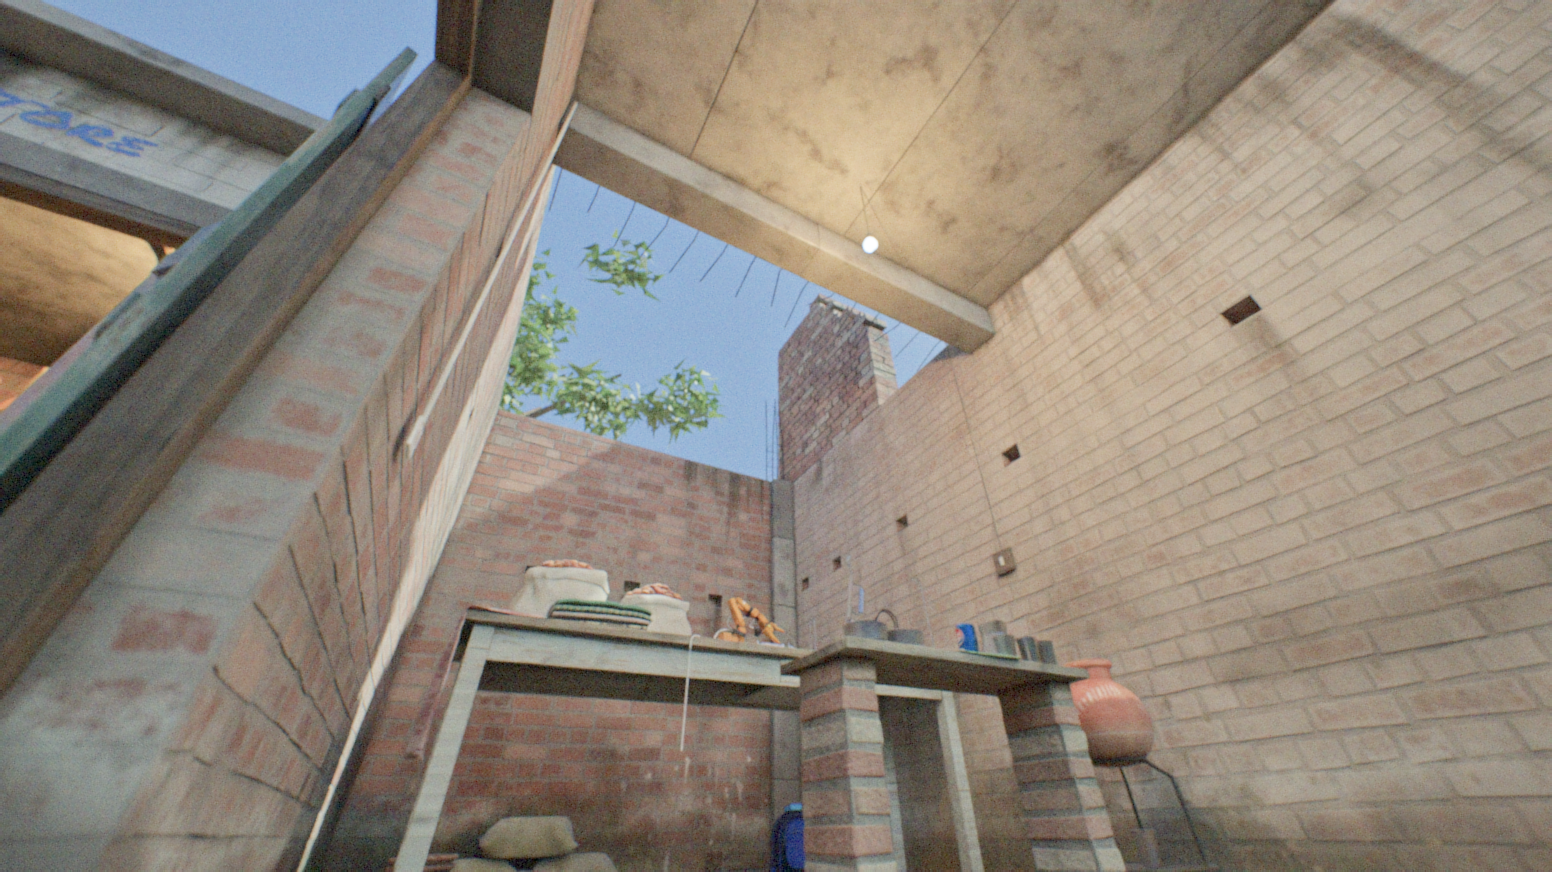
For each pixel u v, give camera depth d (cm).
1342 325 195.0
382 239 118.2
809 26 232.7
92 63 192.4
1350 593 173.6
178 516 78.0
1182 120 268.7
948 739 273.5
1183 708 203.6
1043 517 279.9
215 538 78.7
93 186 178.5
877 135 270.4
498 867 263.8
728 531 481.9
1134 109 263.8
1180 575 217.1
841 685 139.9
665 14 227.8
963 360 370.4
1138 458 245.6
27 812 59.1
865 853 119.2
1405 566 164.8
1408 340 178.6
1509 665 143.4
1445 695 151.2
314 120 214.8
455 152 142.6
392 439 127.9
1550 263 157.1
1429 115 190.7
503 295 242.2
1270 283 219.5
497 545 381.0
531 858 303.6
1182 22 235.3
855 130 268.1
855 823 122.0
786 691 256.2
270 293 94.7
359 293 109.0
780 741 400.5
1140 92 257.6
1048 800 165.3
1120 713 187.4
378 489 129.7
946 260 331.8
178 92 200.6
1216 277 238.8
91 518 69.2
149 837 70.6
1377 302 188.4
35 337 293.6
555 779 328.0
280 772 126.1
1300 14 234.2
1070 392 287.5
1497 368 160.3
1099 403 270.9
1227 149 250.9
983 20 232.7
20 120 178.4
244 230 100.4
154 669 69.2
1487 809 140.1
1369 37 213.5
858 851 118.7
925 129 268.6
